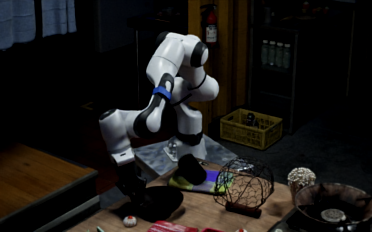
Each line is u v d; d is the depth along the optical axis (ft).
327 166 13.605
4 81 19.714
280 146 14.682
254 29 15.195
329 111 16.913
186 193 7.408
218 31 14.390
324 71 19.778
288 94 15.631
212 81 8.452
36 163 11.910
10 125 16.047
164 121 16.275
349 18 21.127
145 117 6.609
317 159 13.962
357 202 6.371
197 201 7.218
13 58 19.379
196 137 8.677
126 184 6.909
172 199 7.158
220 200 7.236
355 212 6.404
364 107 17.205
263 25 14.901
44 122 16.245
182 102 8.482
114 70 20.735
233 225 6.695
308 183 6.918
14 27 9.961
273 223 6.721
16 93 18.545
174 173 7.762
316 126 15.871
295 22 15.197
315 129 15.677
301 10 16.686
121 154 6.676
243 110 15.566
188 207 7.084
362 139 15.026
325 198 6.494
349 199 6.454
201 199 7.264
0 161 11.986
